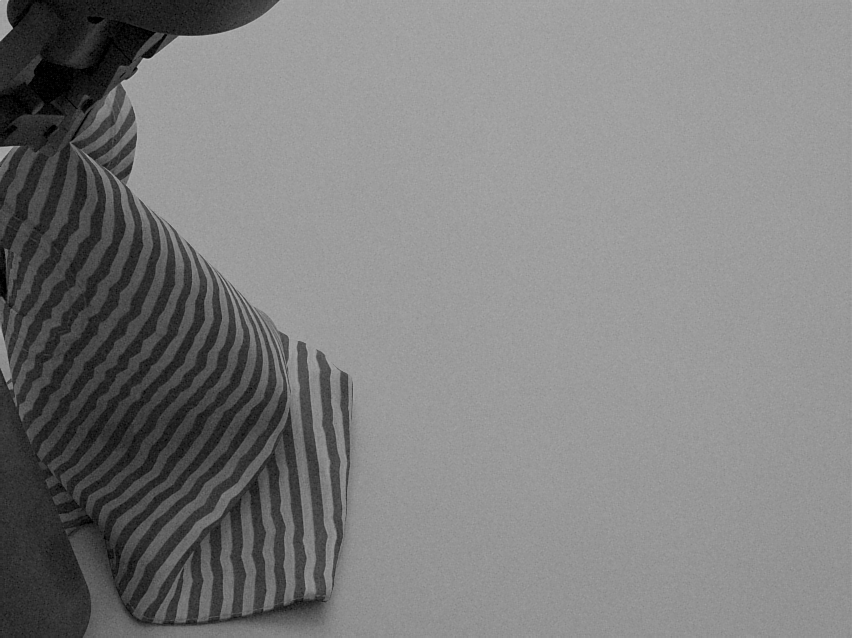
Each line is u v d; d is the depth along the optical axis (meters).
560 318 0.781
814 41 0.861
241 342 0.684
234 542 0.721
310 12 0.881
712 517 0.727
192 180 0.828
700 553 0.718
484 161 0.828
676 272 0.792
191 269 0.651
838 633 0.698
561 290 0.789
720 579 0.712
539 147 0.832
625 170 0.823
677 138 0.832
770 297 0.783
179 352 0.674
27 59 0.477
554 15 0.875
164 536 0.704
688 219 0.807
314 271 0.798
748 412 0.753
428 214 0.813
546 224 0.808
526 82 0.853
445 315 0.783
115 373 0.690
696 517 0.727
